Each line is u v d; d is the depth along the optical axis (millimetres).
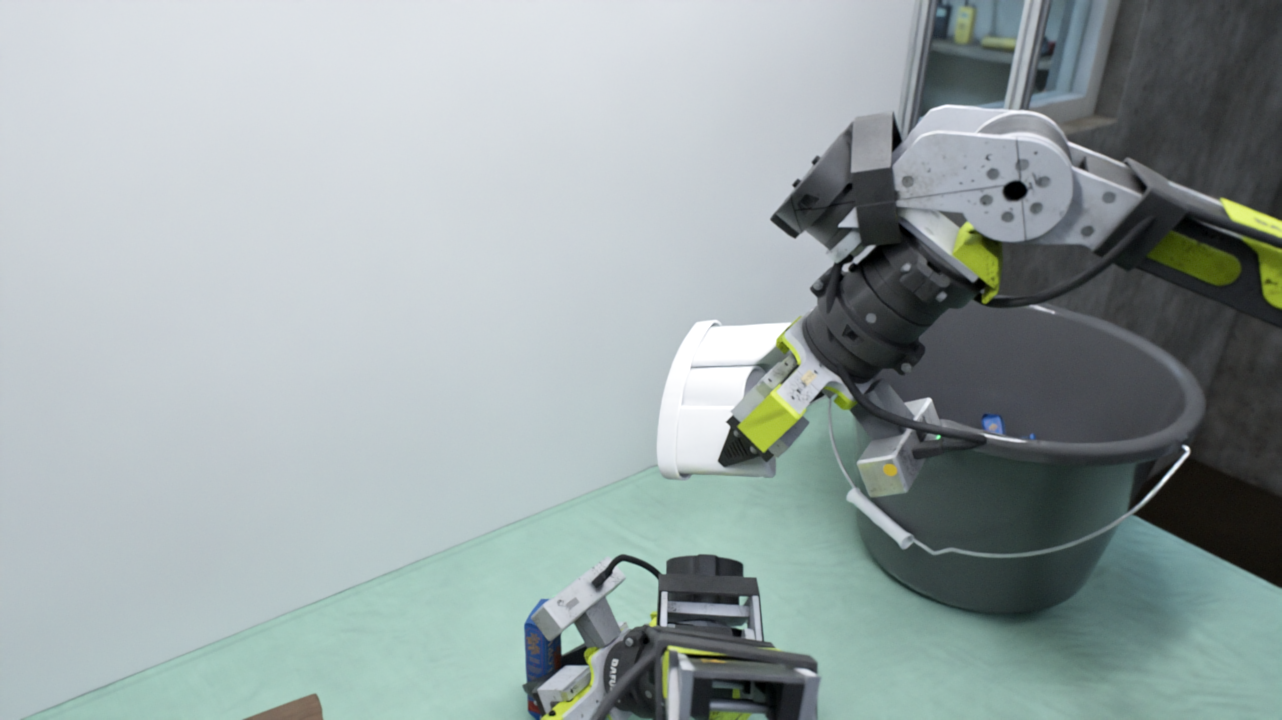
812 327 593
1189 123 1942
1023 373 1115
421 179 885
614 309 1085
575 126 962
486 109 897
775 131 1130
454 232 926
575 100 951
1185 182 2034
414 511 1024
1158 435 837
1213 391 2608
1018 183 506
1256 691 896
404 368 950
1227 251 470
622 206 1036
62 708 864
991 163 493
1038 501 872
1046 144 482
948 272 531
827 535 1102
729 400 654
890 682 902
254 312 838
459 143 894
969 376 1138
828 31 1120
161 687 887
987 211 503
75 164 714
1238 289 475
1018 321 1105
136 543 854
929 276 524
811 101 1146
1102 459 820
